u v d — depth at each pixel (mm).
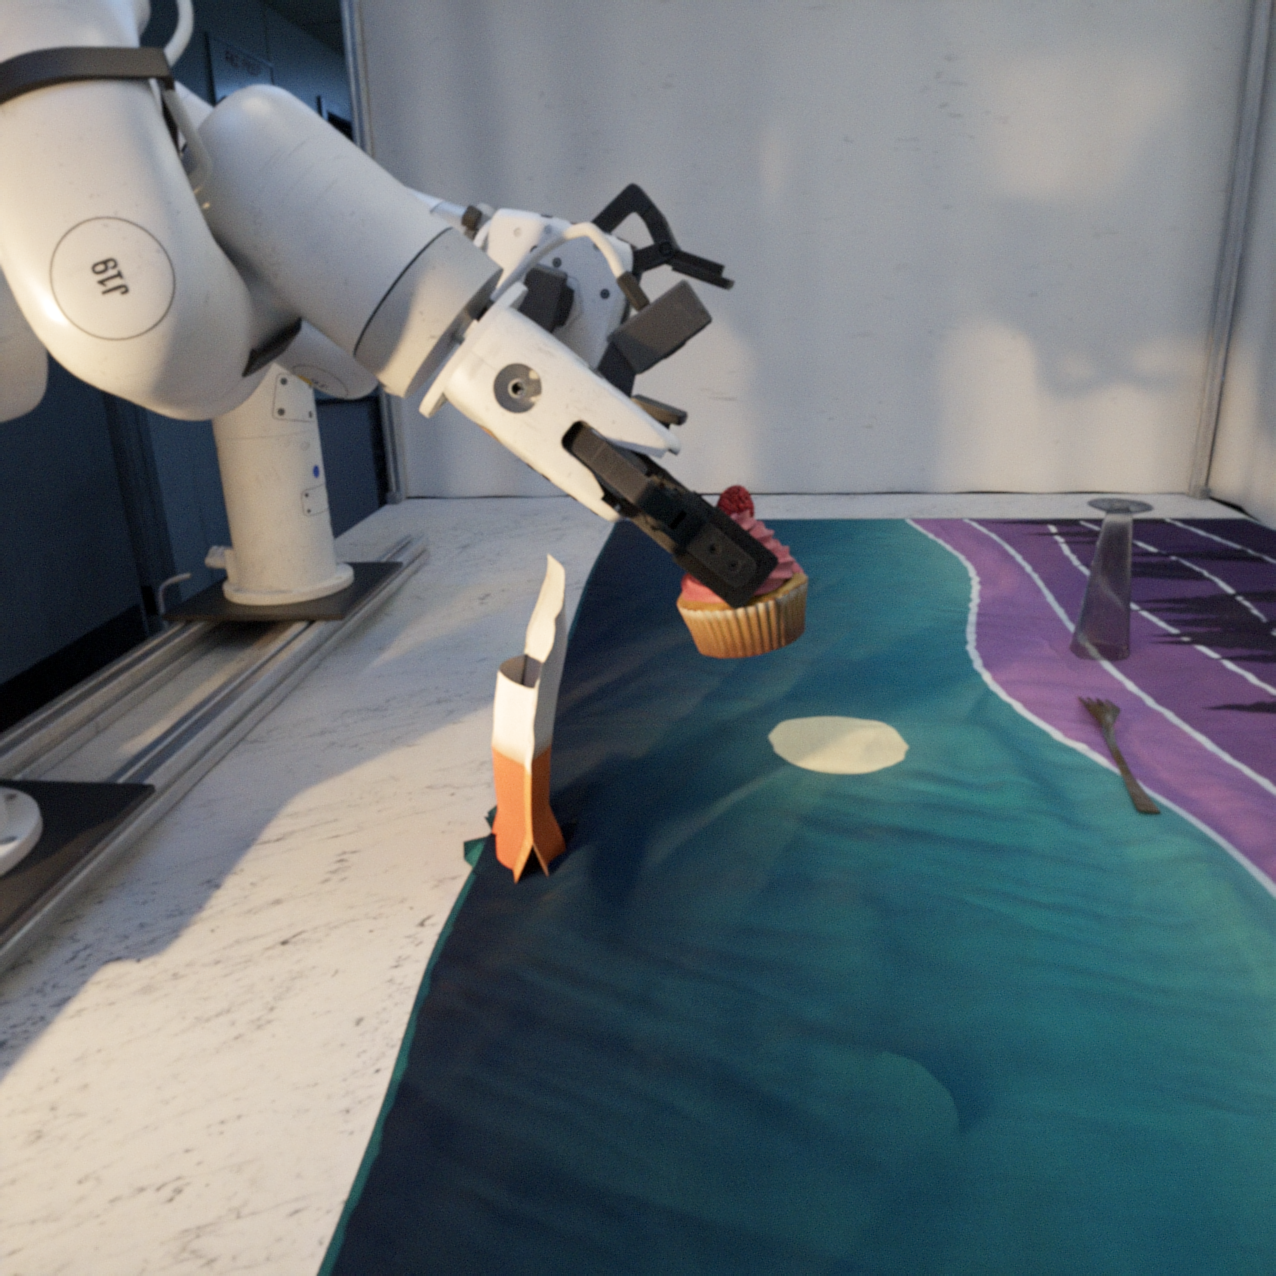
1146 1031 400
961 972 442
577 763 639
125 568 2785
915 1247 312
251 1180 343
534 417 402
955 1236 315
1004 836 550
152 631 3006
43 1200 333
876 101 1284
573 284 605
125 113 326
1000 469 1454
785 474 1474
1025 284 1349
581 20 1275
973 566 1075
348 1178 345
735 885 514
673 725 697
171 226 334
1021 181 1303
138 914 500
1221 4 1201
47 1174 344
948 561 1097
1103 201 1303
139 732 718
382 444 2510
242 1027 420
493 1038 411
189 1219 327
